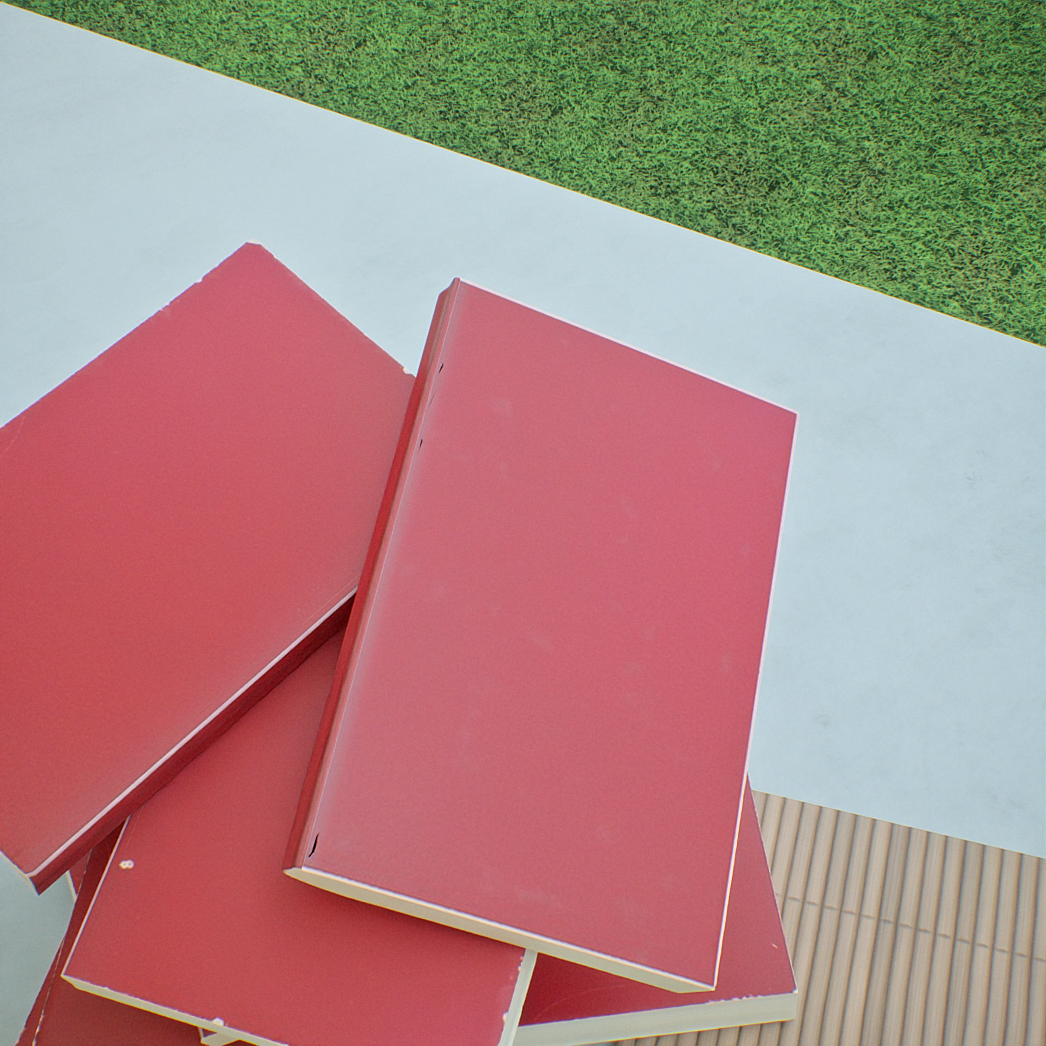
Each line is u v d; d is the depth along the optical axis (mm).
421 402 440
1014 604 625
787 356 714
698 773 428
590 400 459
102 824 410
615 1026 510
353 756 396
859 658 610
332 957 408
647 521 451
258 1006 402
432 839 395
